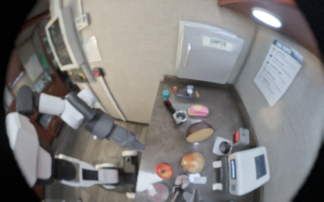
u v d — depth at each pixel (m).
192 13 0.343
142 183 0.271
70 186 0.475
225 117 0.497
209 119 0.490
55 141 0.887
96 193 0.585
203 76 0.519
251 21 0.267
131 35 0.467
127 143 0.235
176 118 0.421
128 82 0.768
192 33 0.348
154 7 0.336
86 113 0.178
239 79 0.561
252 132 0.363
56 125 0.947
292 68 0.124
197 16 0.351
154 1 0.309
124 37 0.476
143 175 0.296
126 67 0.653
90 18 0.338
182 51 0.425
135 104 1.005
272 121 0.247
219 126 0.458
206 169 0.311
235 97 0.584
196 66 0.477
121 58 0.595
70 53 0.429
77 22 0.312
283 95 0.193
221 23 0.348
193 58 0.445
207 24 0.374
